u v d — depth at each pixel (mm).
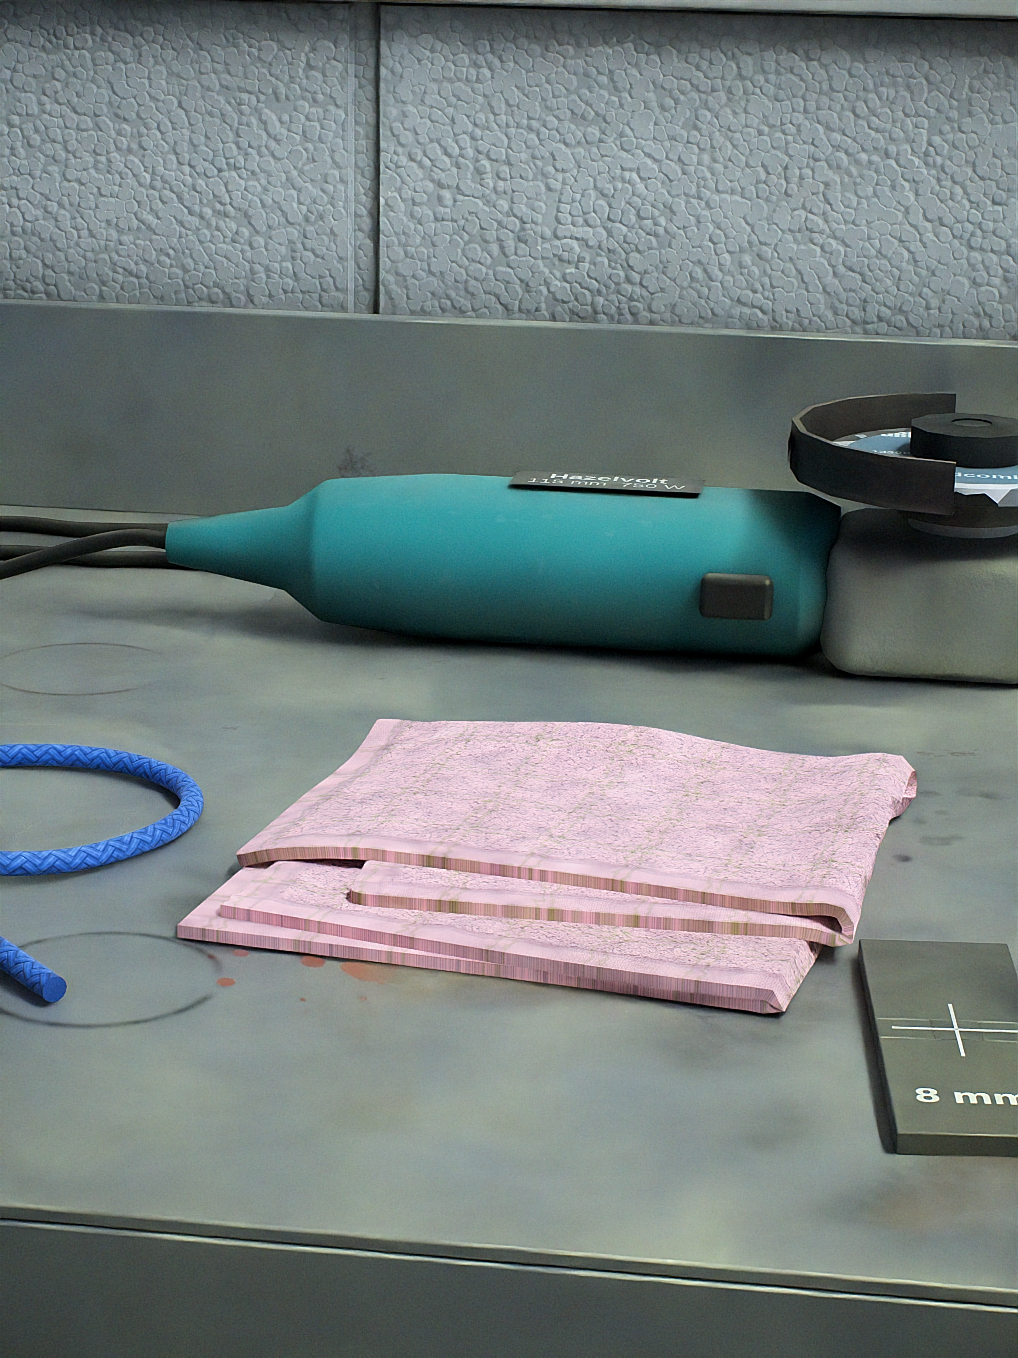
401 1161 659
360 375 1230
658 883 790
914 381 1196
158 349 1240
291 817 856
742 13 1192
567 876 797
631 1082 702
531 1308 623
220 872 837
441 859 808
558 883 799
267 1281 630
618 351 1211
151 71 1235
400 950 769
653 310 1232
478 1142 669
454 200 1231
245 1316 634
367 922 778
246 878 819
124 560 1168
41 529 1221
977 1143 665
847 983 765
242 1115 681
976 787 922
